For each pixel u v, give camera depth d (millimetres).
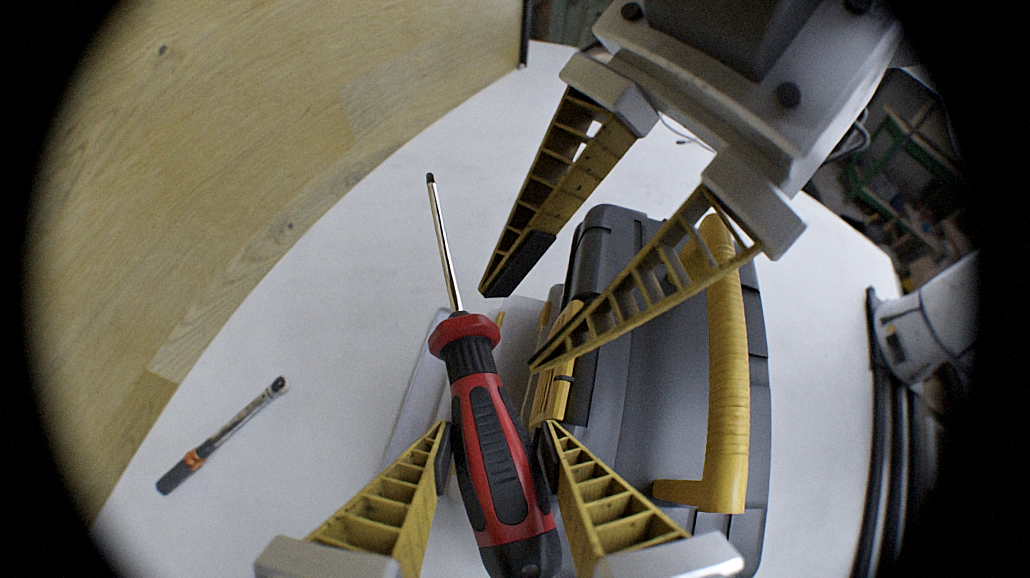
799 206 638
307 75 385
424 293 489
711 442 117
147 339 314
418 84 604
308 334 450
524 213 119
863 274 536
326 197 556
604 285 209
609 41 76
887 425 349
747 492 143
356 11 382
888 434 340
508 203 583
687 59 60
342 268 510
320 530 55
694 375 181
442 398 379
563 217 116
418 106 643
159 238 292
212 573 251
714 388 130
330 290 489
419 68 578
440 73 638
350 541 62
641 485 150
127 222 242
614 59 87
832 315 477
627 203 594
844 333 455
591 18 2461
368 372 426
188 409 370
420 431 388
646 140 710
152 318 315
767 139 52
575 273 232
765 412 167
